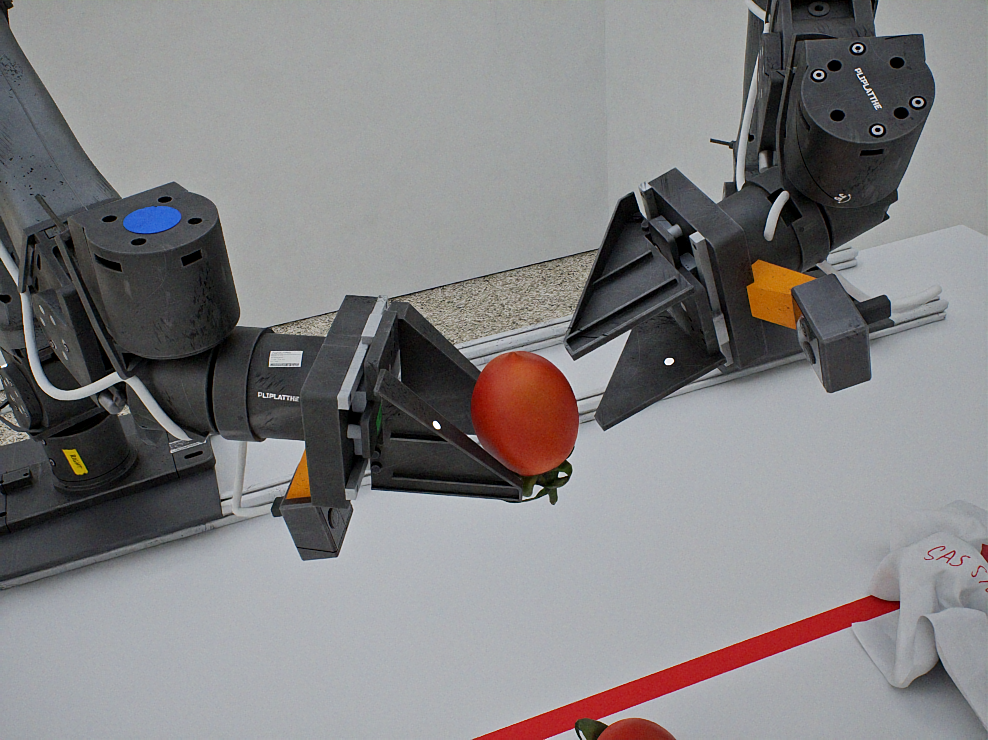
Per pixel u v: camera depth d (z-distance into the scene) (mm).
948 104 1429
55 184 519
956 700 573
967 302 967
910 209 1562
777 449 791
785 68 530
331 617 674
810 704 579
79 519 751
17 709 629
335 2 2222
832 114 445
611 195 2712
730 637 628
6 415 2308
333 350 466
